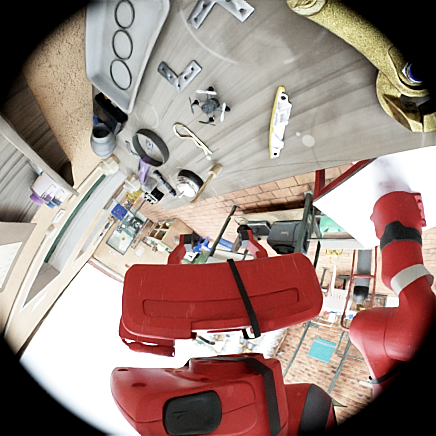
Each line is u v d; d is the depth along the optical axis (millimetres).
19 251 234
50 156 251
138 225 8262
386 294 1807
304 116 146
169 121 258
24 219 249
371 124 98
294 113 150
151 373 55
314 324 2794
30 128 135
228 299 117
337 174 923
